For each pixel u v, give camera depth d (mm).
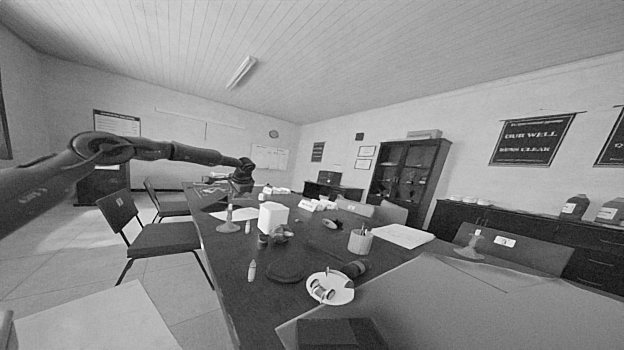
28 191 228
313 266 566
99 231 1878
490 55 1903
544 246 891
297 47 2084
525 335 379
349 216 1267
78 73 3039
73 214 2269
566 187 1889
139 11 1786
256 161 5230
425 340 343
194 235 1166
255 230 821
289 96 3552
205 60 2556
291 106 4123
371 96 3180
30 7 1879
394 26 1660
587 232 1543
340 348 283
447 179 2705
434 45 1842
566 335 390
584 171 1808
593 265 1519
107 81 3242
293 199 1718
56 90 2961
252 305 386
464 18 1509
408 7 1462
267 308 382
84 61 2953
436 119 2831
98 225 2021
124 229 1986
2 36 2201
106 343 384
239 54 2332
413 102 3106
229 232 768
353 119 4134
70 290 1078
